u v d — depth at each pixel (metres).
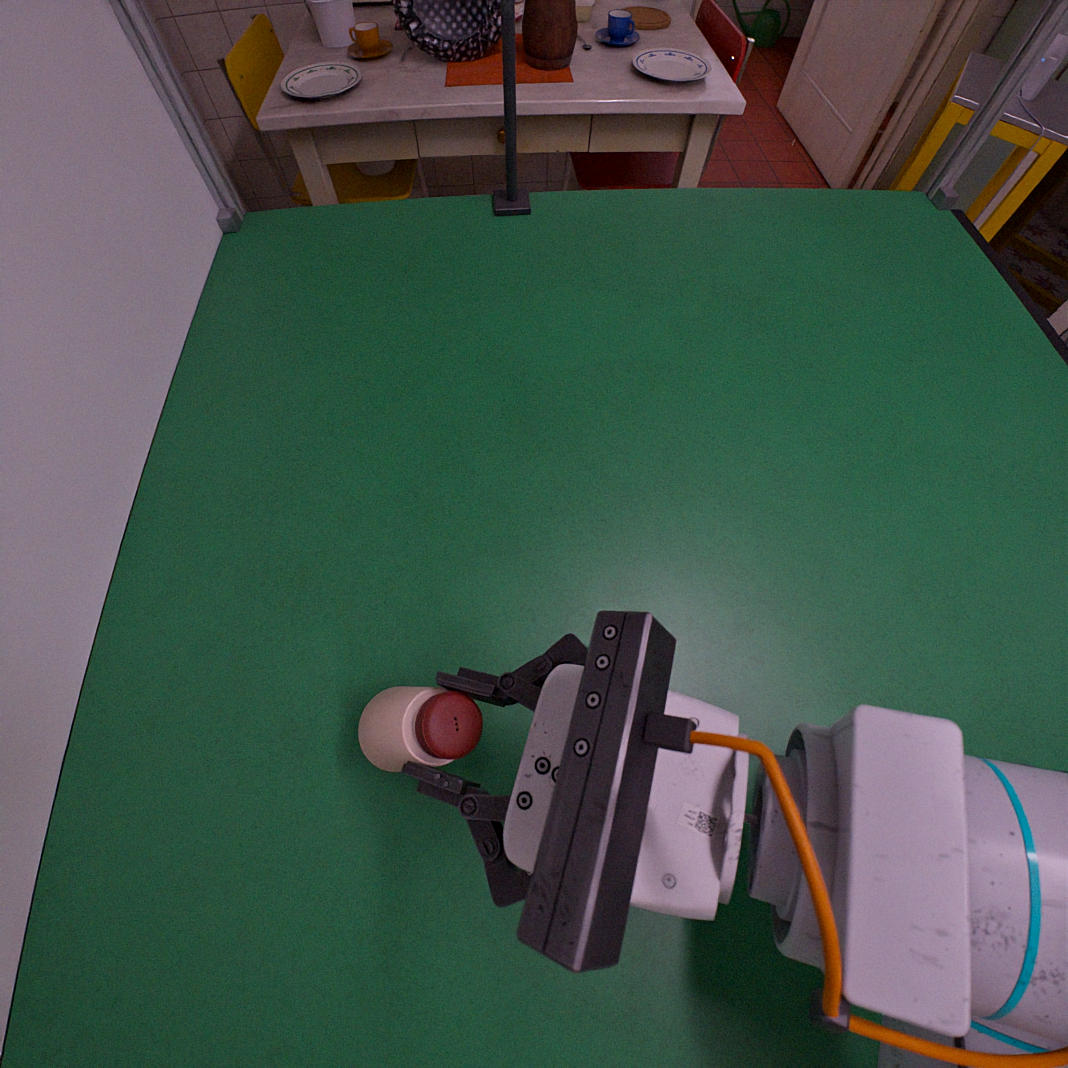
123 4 0.529
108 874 0.402
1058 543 0.525
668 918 0.387
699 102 1.026
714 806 0.204
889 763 0.162
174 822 0.420
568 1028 0.357
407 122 1.093
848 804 0.162
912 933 0.137
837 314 0.684
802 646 0.481
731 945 0.378
